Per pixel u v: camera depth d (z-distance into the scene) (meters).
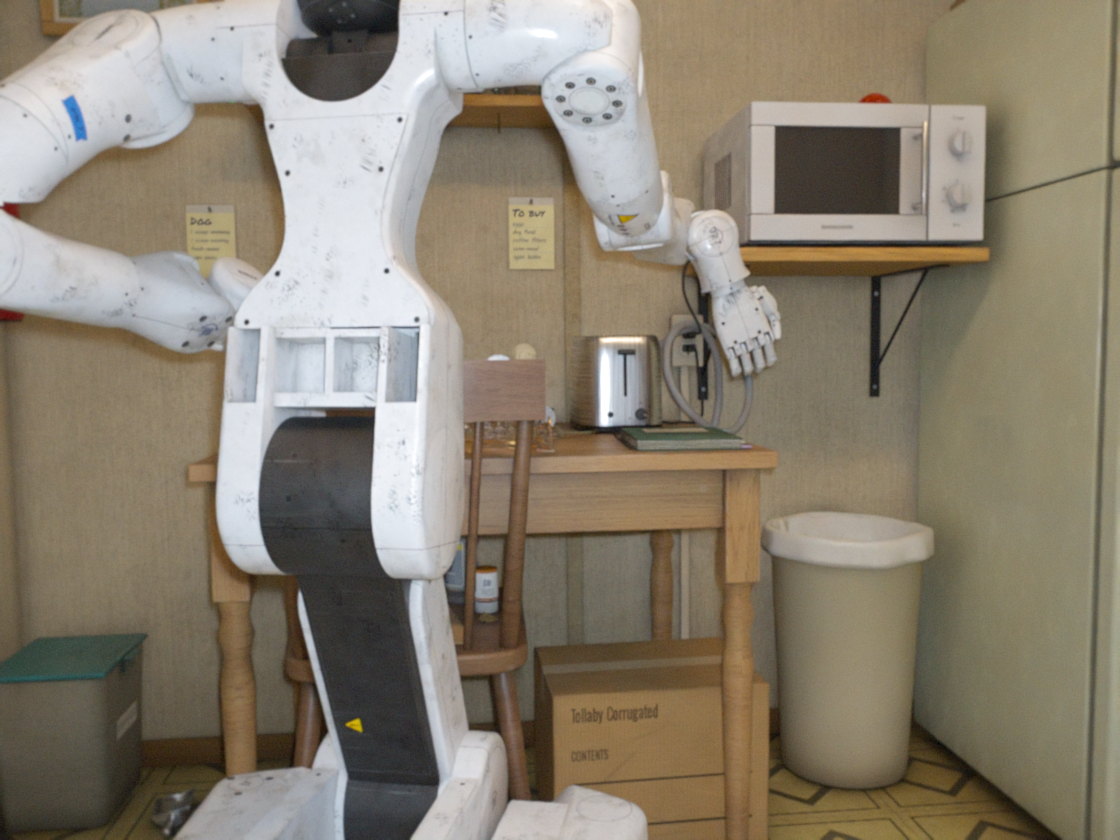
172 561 2.147
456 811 1.001
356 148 0.919
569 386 2.207
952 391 2.089
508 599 1.511
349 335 0.911
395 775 1.080
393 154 0.913
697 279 2.226
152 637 2.155
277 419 0.928
